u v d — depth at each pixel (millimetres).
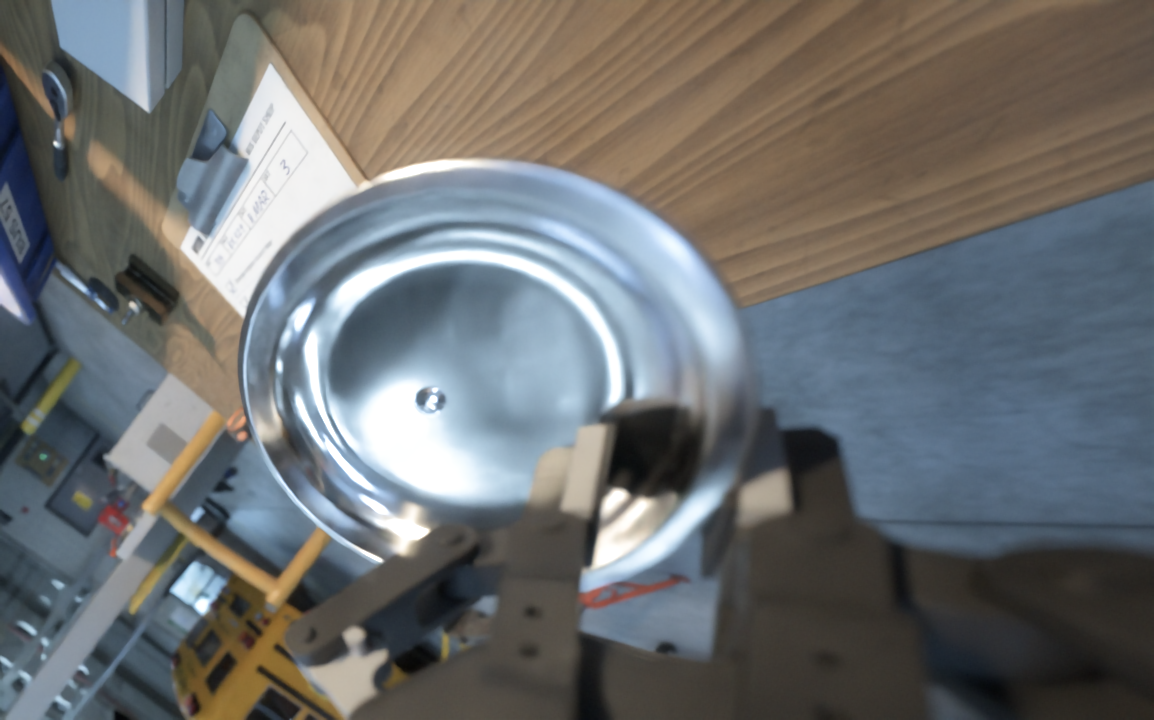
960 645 56
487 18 184
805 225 177
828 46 142
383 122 241
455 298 112
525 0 173
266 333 156
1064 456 678
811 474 73
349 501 196
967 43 128
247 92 272
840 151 157
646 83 172
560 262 90
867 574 57
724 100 164
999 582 51
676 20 155
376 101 234
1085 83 123
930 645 58
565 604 71
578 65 179
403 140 242
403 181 84
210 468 2621
